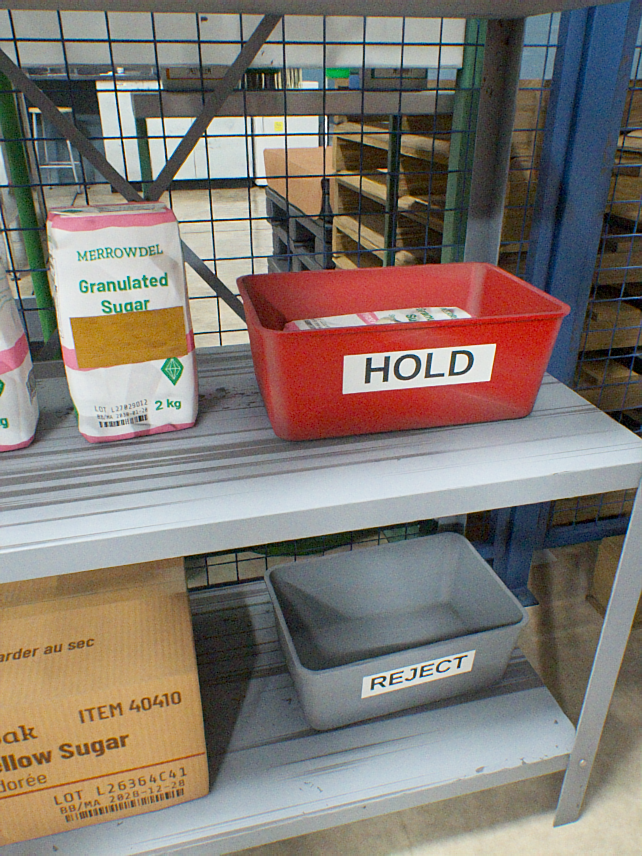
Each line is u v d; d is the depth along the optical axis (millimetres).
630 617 727
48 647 708
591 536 1294
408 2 631
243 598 1069
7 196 4043
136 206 614
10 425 632
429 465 626
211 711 878
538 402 747
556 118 913
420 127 1451
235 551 1121
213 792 778
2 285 619
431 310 759
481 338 642
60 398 758
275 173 2717
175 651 703
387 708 862
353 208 1994
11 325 624
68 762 690
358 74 1108
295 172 2367
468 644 839
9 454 645
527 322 643
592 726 801
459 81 972
